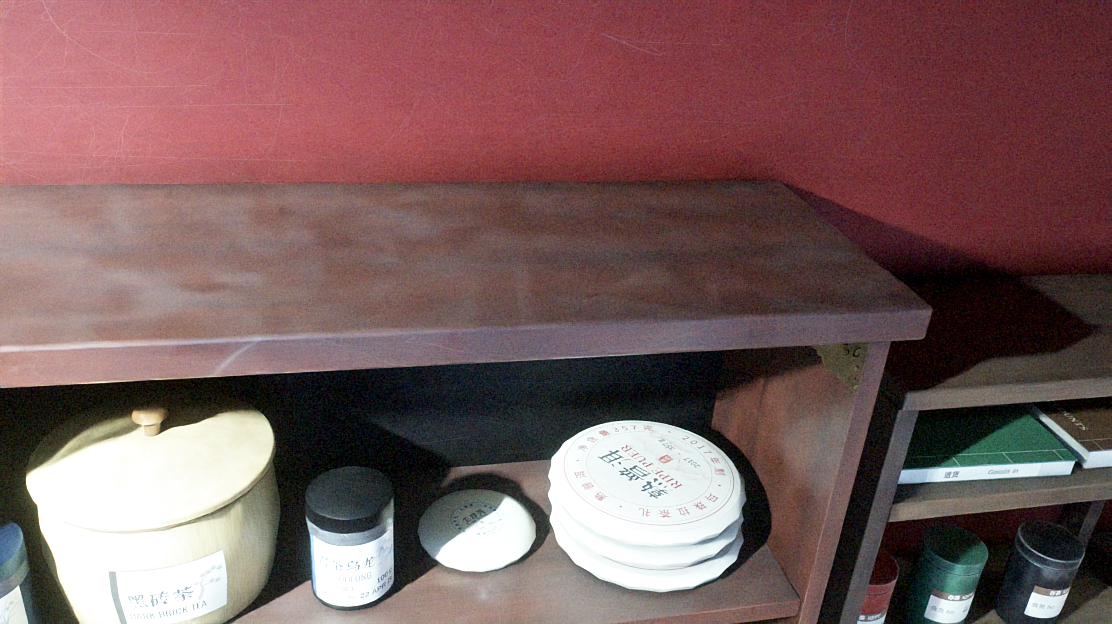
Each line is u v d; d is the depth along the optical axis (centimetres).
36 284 65.0
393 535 93.4
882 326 73.3
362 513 79.9
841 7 91.0
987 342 95.5
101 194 79.9
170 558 74.7
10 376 58.7
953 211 105.2
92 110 79.5
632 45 87.9
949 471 96.0
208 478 76.3
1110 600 124.9
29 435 90.5
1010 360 92.5
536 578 89.8
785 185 98.6
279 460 98.3
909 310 73.3
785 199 92.6
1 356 58.0
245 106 82.2
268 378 93.7
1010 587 118.0
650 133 92.4
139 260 69.6
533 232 80.2
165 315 62.7
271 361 62.4
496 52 85.2
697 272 75.7
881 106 97.0
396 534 93.6
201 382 92.2
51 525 74.7
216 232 75.0
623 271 74.8
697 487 91.7
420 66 84.2
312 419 97.0
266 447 81.4
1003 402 89.0
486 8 83.2
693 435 100.2
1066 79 100.8
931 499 93.9
